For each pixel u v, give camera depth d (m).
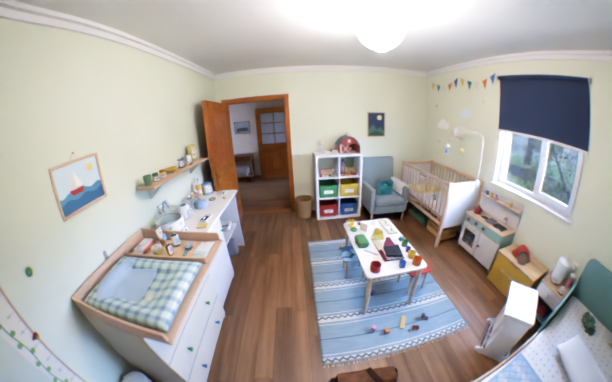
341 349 1.312
